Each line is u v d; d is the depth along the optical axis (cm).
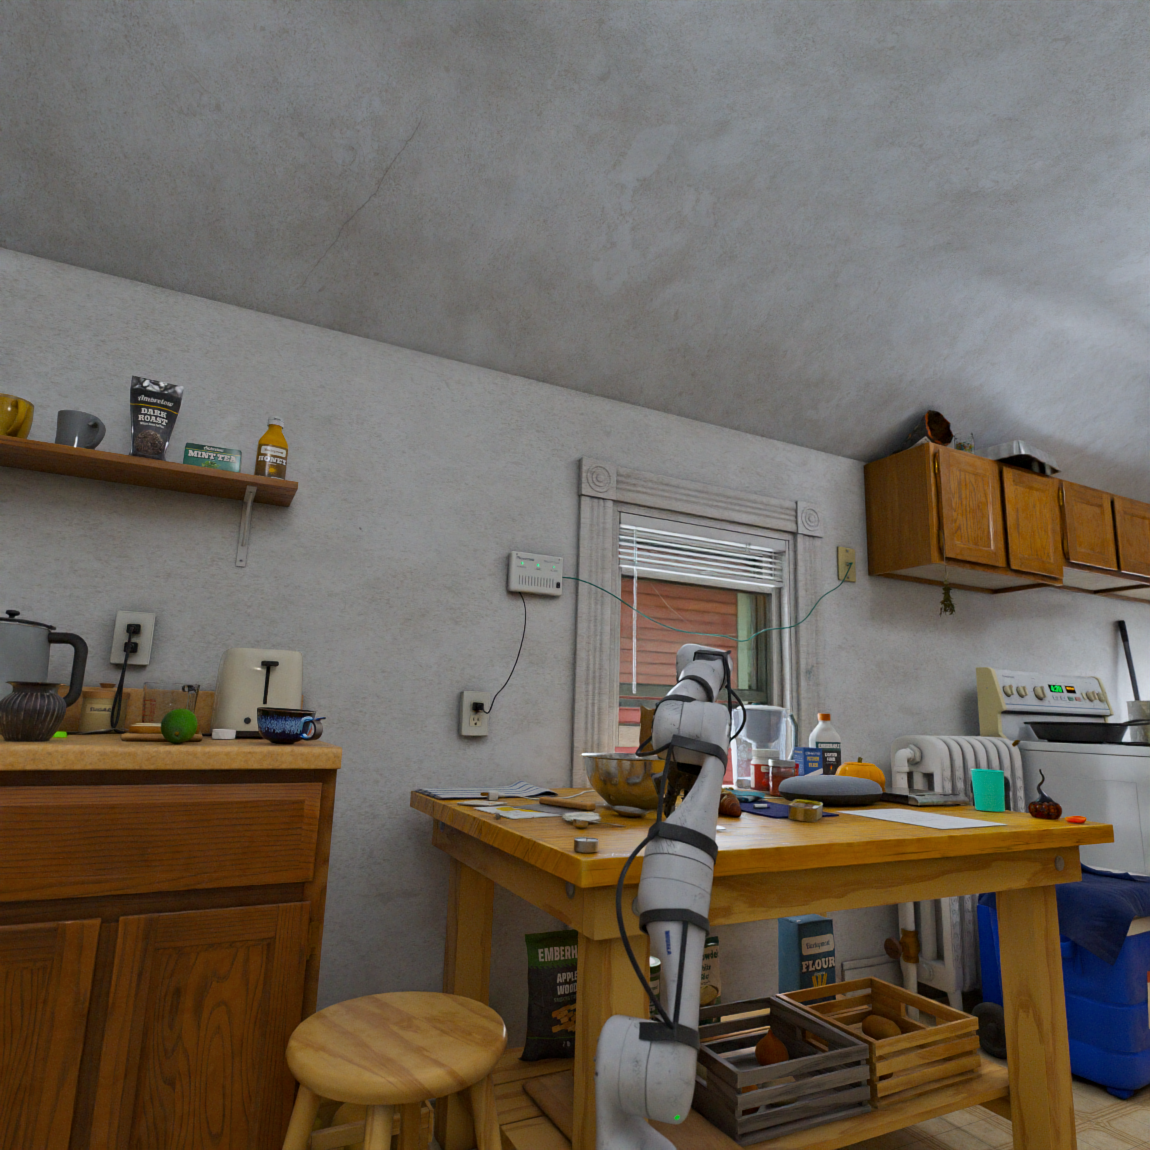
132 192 173.2
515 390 232.7
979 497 280.5
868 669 284.7
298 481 198.4
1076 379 294.0
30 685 121.7
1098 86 171.5
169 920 118.4
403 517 210.0
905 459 282.5
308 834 129.8
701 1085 149.4
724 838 130.6
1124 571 317.8
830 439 287.1
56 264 180.1
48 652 153.5
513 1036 202.0
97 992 114.5
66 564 171.7
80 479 175.6
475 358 225.9
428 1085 95.6
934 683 300.5
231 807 124.8
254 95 164.9
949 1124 186.4
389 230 192.6
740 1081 140.3
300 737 135.9
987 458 288.9
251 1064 121.1
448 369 223.3
